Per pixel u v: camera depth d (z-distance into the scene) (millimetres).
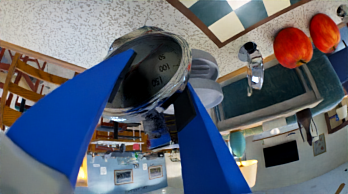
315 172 2030
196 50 197
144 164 5215
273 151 3179
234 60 233
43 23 99
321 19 92
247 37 177
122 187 4083
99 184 3520
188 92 72
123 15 130
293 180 2480
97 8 113
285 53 147
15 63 271
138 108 55
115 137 1904
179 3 121
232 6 124
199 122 54
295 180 2433
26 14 70
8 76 240
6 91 231
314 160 2200
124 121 61
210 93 220
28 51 124
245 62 240
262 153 3460
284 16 131
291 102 842
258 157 3509
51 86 1444
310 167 2224
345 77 771
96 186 3409
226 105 1621
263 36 173
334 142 1816
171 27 157
